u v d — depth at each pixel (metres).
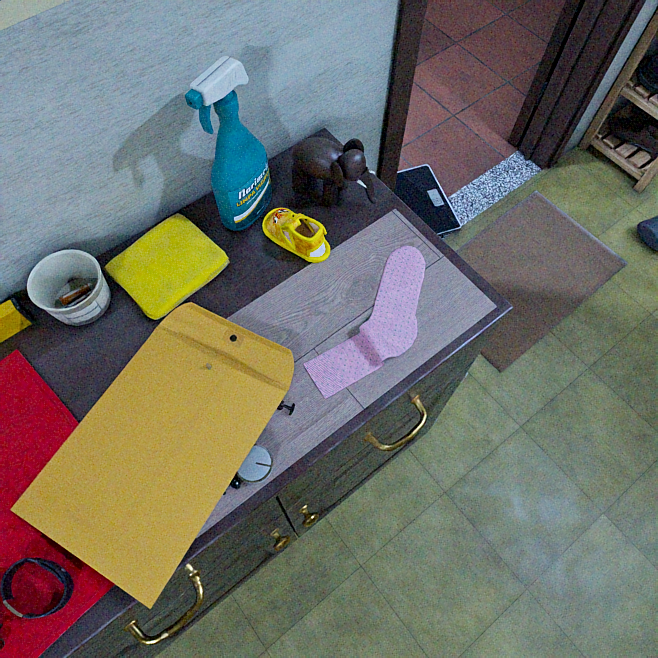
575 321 1.708
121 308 0.814
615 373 1.632
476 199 1.918
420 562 1.399
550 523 1.443
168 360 0.764
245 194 0.810
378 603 1.357
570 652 1.315
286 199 0.907
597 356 1.656
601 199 1.921
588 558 1.406
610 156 1.946
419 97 2.138
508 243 1.832
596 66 1.592
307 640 1.321
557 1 2.400
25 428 0.729
